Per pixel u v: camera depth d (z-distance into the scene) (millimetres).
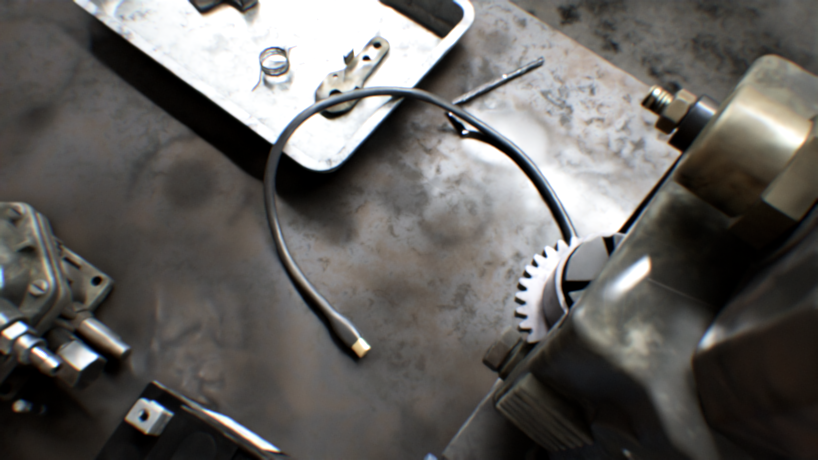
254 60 461
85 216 410
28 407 340
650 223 129
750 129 107
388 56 462
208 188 419
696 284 123
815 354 80
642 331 119
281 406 360
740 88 112
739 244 127
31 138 436
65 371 313
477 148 431
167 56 463
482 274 393
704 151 111
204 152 430
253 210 412
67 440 352
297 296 387
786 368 86
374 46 466
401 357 372
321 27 474
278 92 449
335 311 375
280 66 443
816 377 80
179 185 420
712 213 130
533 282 223
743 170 108
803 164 104
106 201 415
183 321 381
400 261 397
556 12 1612
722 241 127
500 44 468
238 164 426
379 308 384
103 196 416
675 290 123
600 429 137
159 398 274
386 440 352
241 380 366
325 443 352
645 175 422
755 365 94
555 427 168
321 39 469
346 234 405
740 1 1629
